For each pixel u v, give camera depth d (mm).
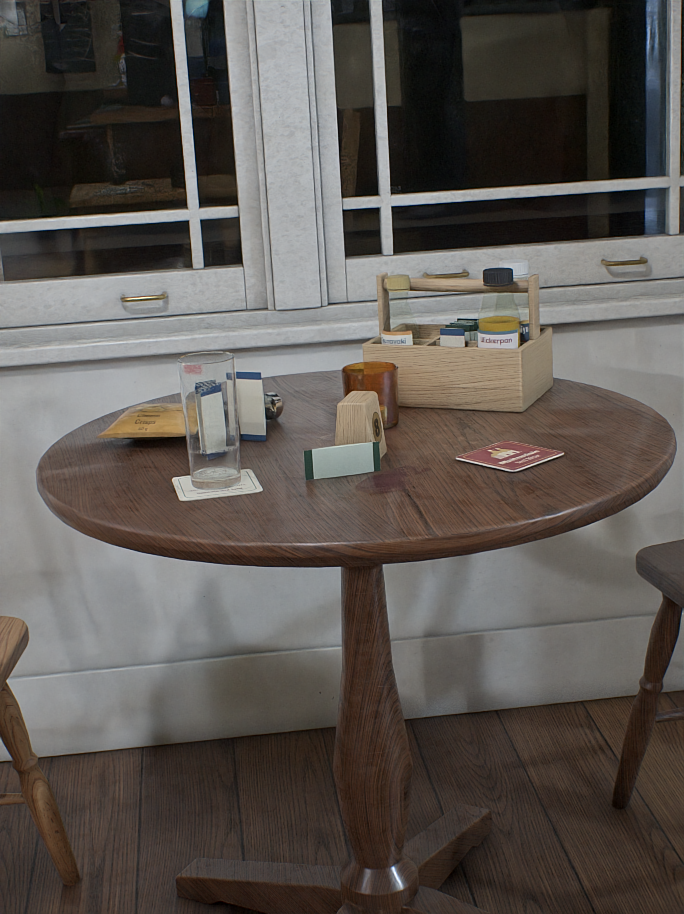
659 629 2196
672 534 2655
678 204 2531
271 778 2493
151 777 2520
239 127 2399
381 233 2488
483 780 2446
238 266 2474
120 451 1815
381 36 2393
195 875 2136
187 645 2600
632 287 2537
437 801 2387
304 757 2560
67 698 2587
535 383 1937
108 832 2349
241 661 2608
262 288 2477
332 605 2612
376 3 2377
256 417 1814
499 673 2677
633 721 2264
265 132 2381
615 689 2715
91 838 2334
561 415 1866
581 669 2695
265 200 2420
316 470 1648
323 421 1903
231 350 2462
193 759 2576
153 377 2459
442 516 1498
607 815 2315
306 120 2384
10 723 2065
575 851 2219
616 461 1654
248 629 2606
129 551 2539
